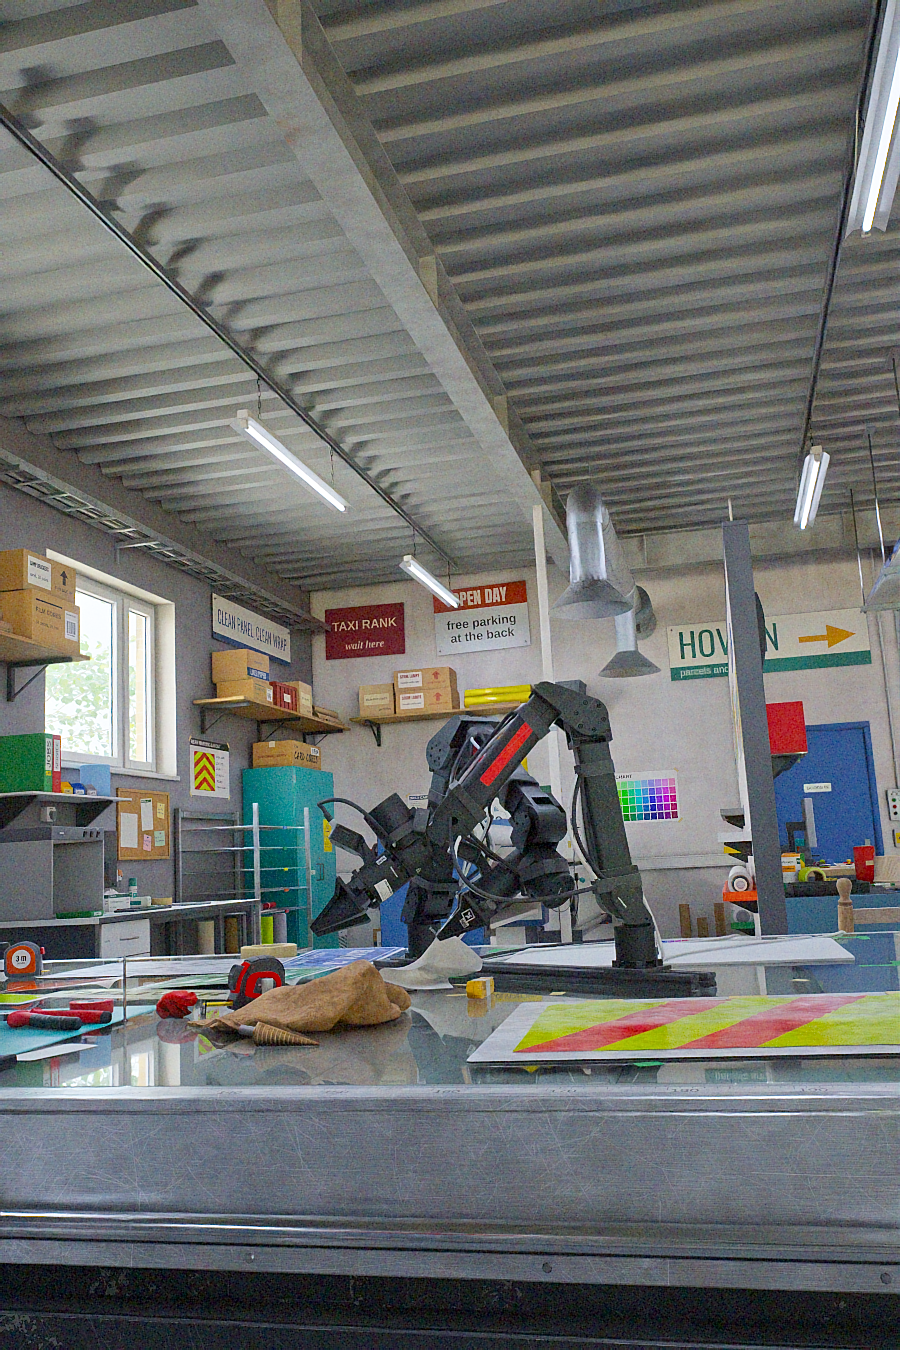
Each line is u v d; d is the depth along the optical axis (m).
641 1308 0.935
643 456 7.674
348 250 5.017
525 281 5.371
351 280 5.277
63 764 6.634
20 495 6.509
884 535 9.090
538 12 3.564
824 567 9.904
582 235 4.867
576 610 6.568
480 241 4.902
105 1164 1.003
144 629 8.154
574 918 7.799
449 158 4.365
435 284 4.915
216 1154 0.980
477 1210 0.920
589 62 3.802
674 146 4.396
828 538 9.193
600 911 9.064
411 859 1.630
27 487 6.460
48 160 4.105
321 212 4.592
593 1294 0.945
